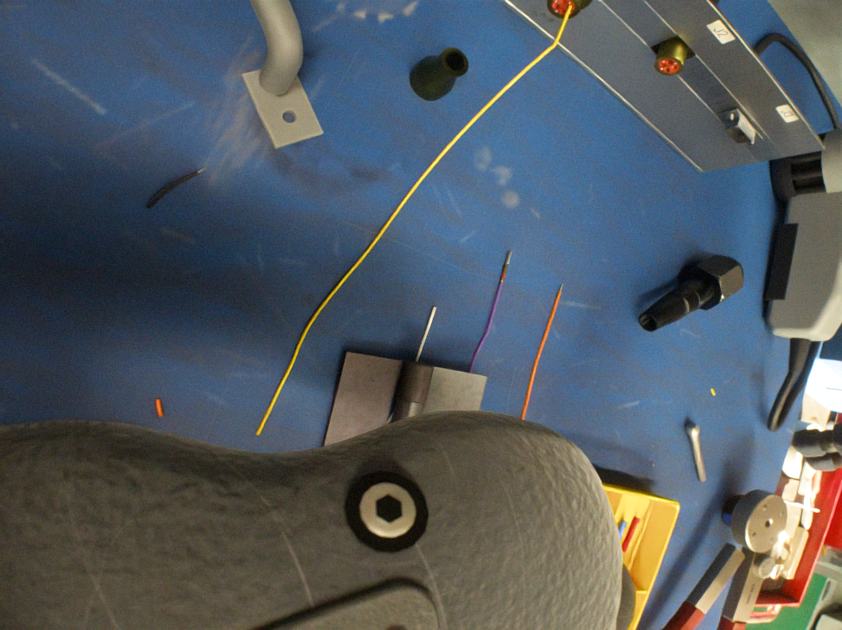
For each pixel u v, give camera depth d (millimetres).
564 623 53
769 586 769
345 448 53
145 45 174
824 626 2696
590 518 59
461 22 237
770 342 392
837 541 783
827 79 442
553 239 272
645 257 309
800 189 361
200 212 188
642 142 303
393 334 230
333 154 212
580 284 284
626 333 305
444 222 239
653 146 308
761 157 288
